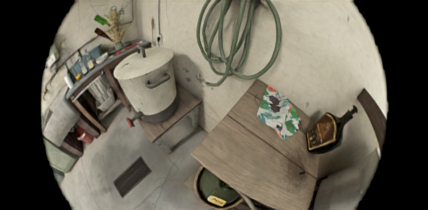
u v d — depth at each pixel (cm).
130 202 45.1
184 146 103.0
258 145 22.5
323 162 33.6
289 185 15.5
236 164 19.1
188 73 76.3
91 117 56.6
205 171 56.6
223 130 24.0
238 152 20.9
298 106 36.3
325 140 15.6
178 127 116.2
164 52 44.4
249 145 22.3
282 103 30.7
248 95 33.9
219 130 23.8
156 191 64.9
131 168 71.8
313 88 27.2
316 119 31.3
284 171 18.1
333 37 10.2
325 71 19.9
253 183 16.4
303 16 14.6
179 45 63.1
